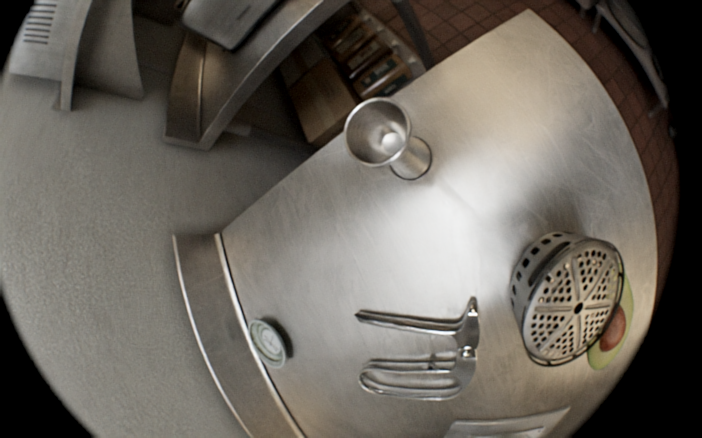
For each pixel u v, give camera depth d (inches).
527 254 5.02
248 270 13.95
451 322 6.59
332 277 10.01
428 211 7.89
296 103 37.37
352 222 9.76
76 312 4.67
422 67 32.35
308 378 10.02
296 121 42.67
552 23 21.54
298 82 37.91
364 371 7.52
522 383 3.69
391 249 8.56
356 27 37.05
